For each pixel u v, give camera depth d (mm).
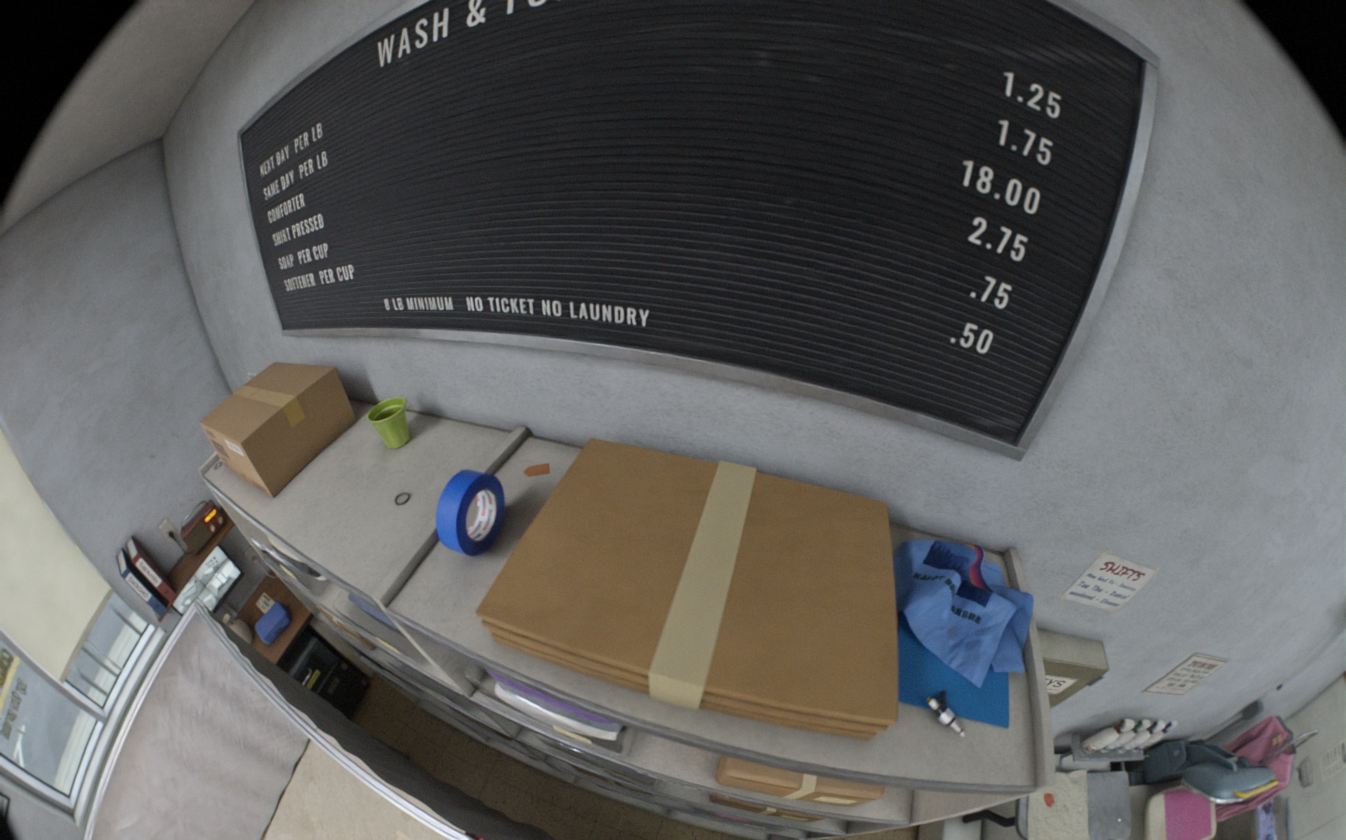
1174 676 722
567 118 370
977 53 195
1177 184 172
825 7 213
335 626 1192
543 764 1783
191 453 1041
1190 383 325
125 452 662
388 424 723
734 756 449
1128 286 307
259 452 585
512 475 737
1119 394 406
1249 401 262
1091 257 295
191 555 1050
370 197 480
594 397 720
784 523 586
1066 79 162
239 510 620
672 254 484
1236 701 677
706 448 729
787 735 453
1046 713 431
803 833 1171
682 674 424
